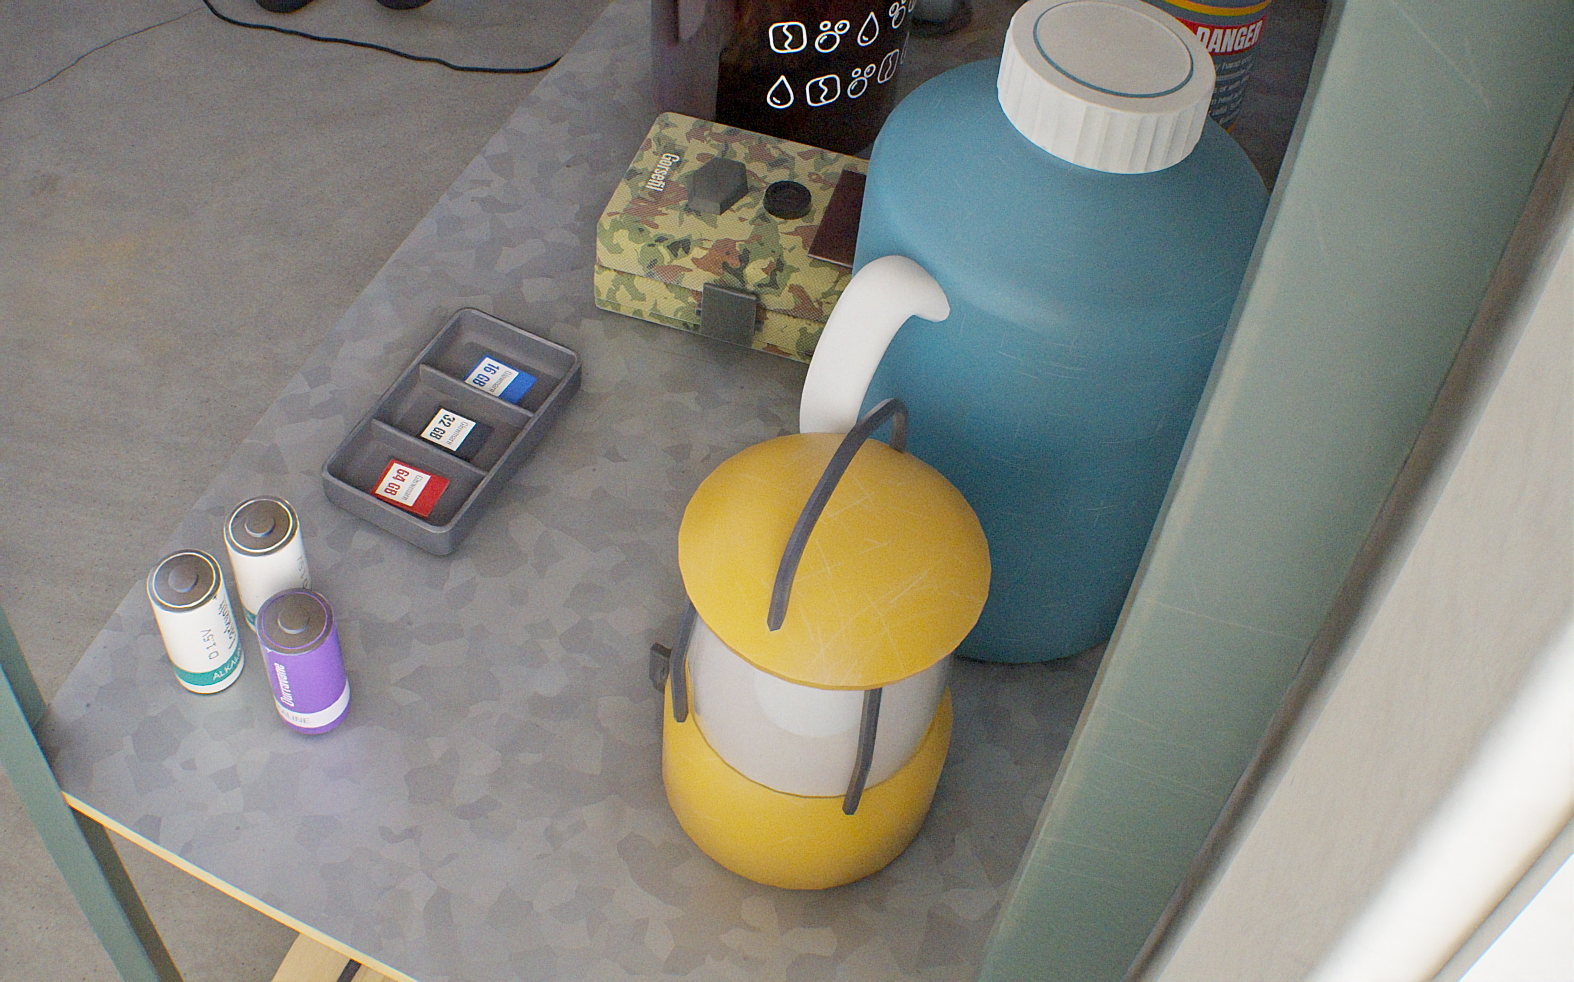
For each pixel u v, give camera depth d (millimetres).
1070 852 386
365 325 858
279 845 660
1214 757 342
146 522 1849
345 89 2402
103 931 778
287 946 1534
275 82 2402
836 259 836
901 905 674
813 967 652
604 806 691
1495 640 151
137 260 2129
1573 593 129
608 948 649
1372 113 229
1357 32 222
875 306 611
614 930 654
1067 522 683
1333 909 180
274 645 654
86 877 723
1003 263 610
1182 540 303
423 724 707
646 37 1046
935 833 698
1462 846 150
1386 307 251
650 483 808
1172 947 408
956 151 634
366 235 2196
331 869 656
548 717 717
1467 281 242
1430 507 277
